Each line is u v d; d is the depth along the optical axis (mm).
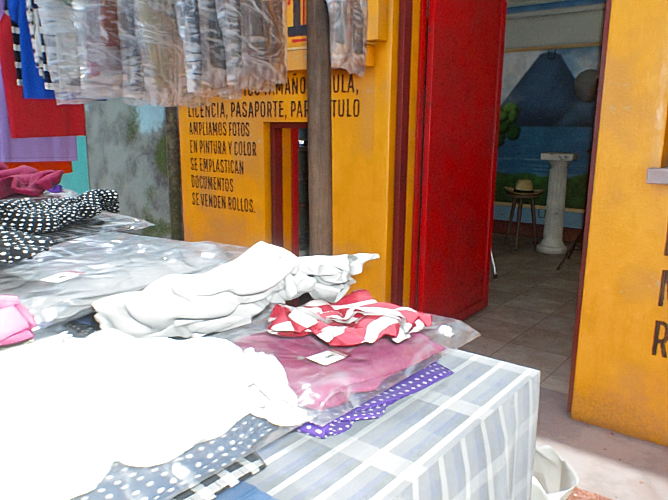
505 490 723
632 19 1907
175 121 3553
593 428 2170
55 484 396
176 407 463
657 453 2007
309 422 645
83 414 446
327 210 1406
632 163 1975
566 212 5695
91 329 955
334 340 701
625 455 1993
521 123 5766
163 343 554
